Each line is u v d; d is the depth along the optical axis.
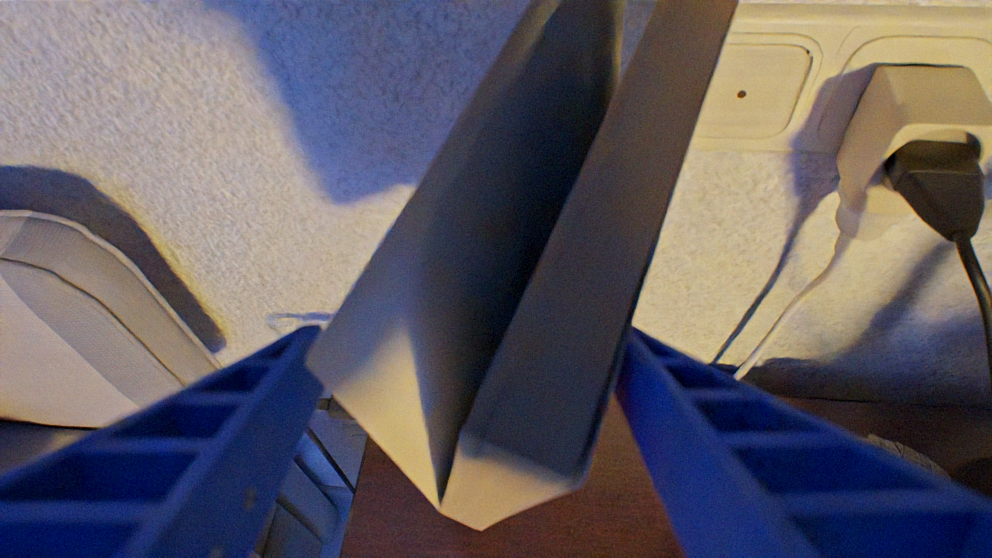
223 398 0.093
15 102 0.387
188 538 0.066
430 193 0.138
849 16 0.277
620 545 0.450
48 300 0.380
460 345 0.191
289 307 0.555
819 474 0.082
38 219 0.379
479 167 0.161
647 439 0.105
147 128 0.393
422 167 0.395
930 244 0.399
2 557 0.064
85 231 0.387
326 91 0.354
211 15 0.322
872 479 0.078
